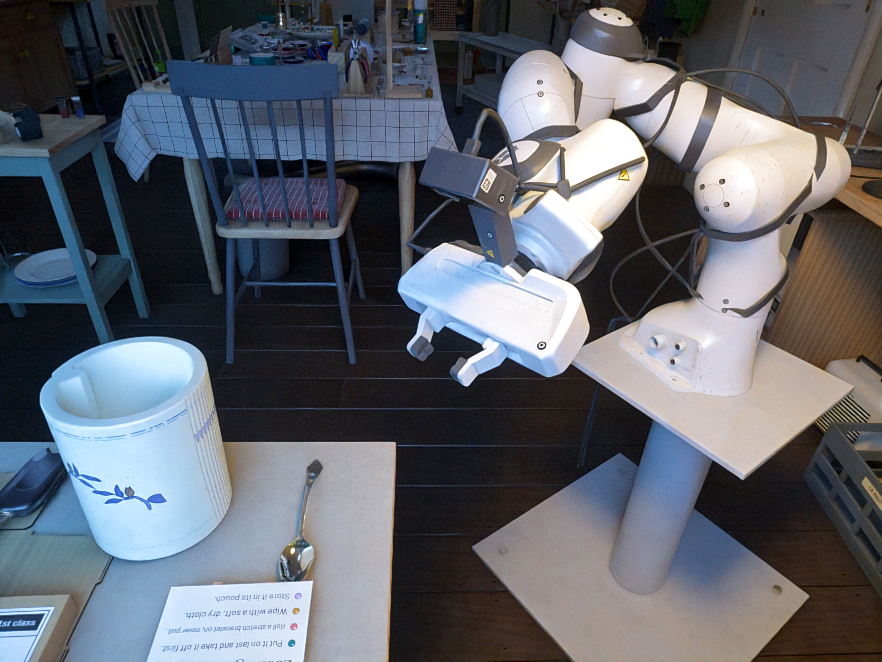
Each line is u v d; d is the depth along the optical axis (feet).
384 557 1.588
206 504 1.578
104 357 1.559
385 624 1.434
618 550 4.180
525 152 2.077
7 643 1.288
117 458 1.356
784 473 5.249
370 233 9.170
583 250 1.705
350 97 6.061
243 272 7.852
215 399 5.854
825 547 4.612
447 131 6.095
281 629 1.380
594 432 5.621
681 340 3.144
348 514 1.701
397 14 9.971
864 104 6.836
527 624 4.031
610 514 4.772
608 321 7.257
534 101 2.628
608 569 4.354
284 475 1.816
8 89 11.417
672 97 2.905
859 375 5.262
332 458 1.880
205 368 1.504
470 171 1.520
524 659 3.835
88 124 5.601
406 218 6.997
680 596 4.189
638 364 3.348
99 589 1.486
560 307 1.675
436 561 4.417
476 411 5.821
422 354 1.864
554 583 4.248
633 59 2.989
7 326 6.800
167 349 1.595
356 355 6.528
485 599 4.175
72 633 1.389
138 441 1.351
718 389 3.117
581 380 6.272
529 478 5.120
